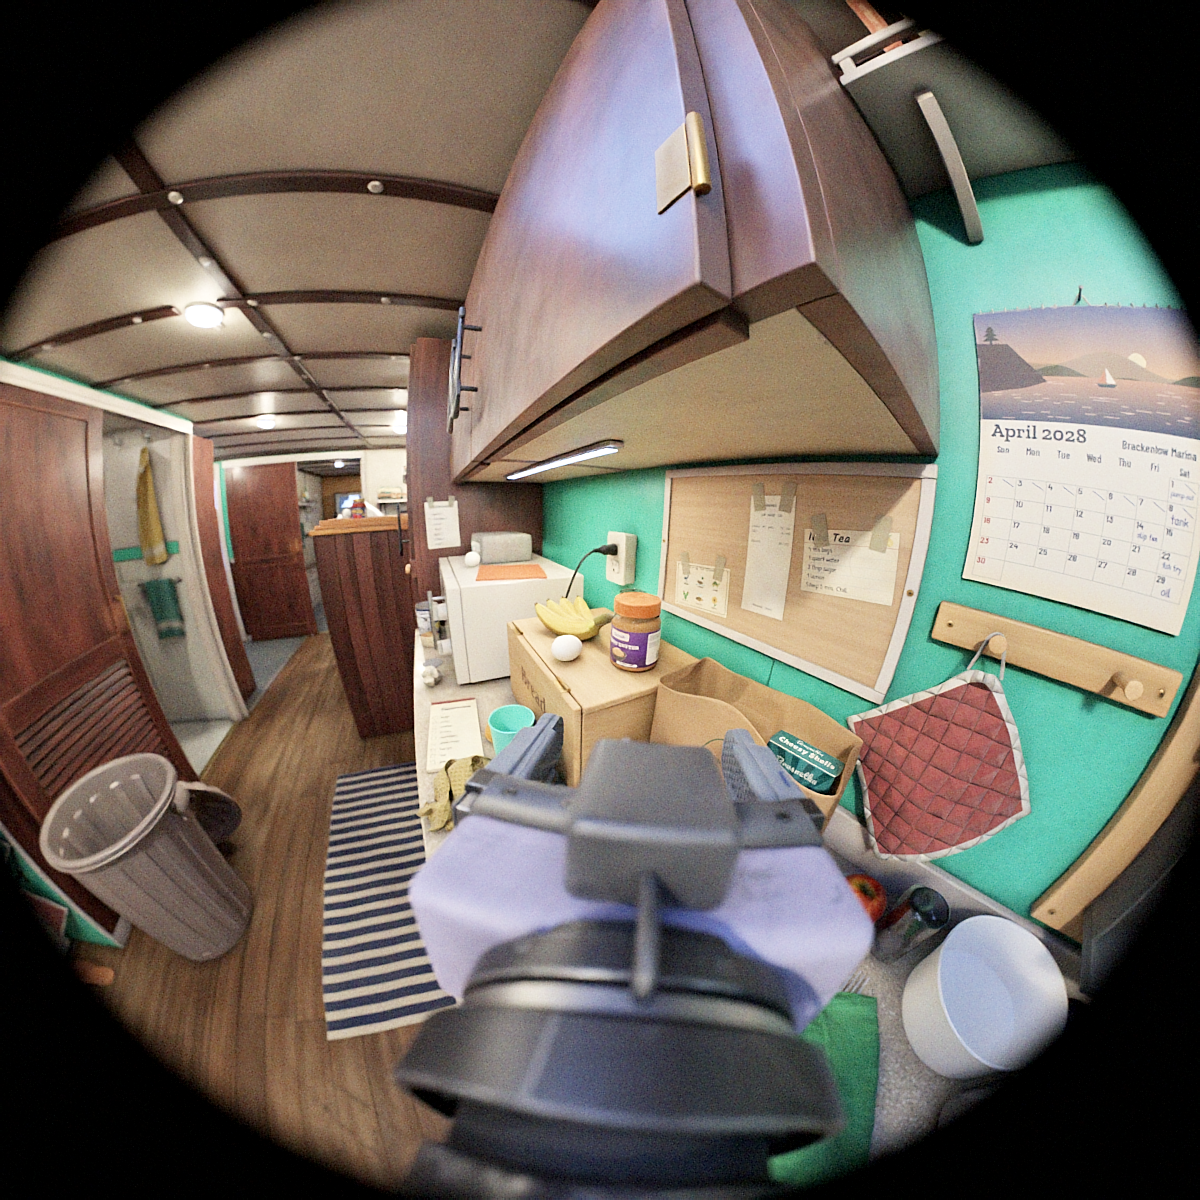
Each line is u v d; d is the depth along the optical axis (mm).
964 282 132
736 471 429
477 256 539
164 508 984
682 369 158
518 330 245
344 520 1295
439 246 483
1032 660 142
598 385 175
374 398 1432
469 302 572
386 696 1574
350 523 1314
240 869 610
